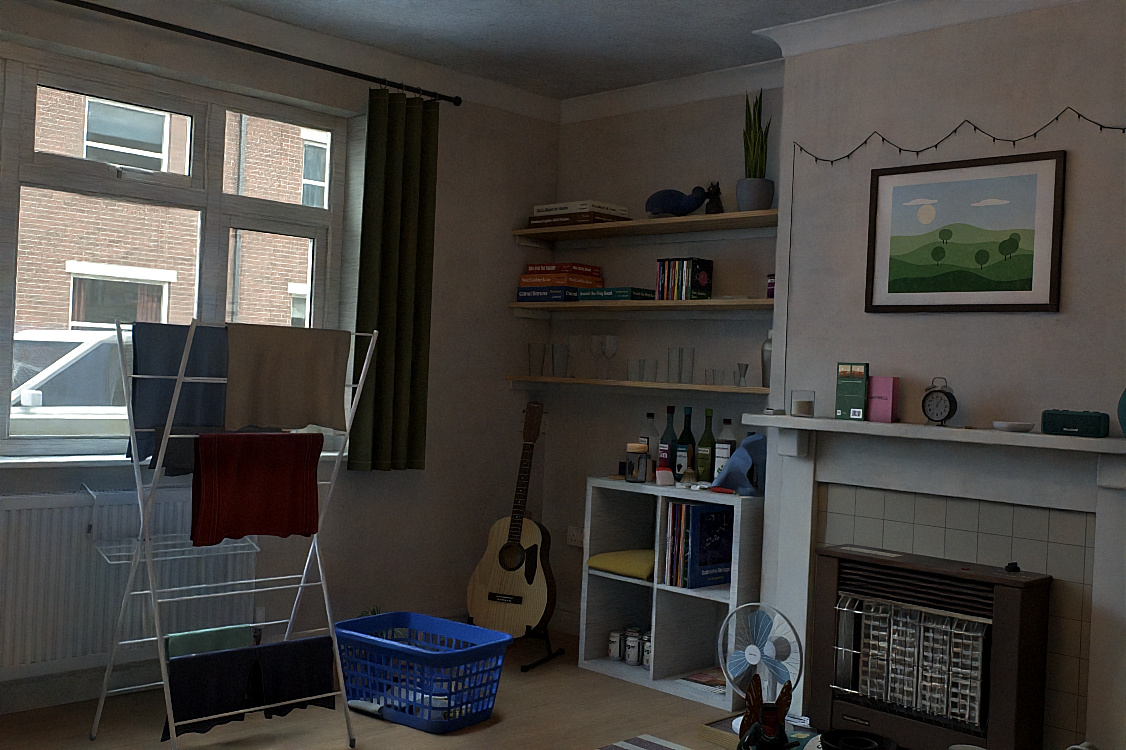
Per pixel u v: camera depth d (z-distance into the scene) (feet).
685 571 14.348
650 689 14.486
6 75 12.579
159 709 12.740
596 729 12.749
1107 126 11.050
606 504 15.591
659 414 16.361
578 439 17.468
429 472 16.369
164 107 13.930
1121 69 10.975
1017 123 11.669
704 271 15.166
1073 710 11.062
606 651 15.694
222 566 13.783
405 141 15.308
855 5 12.574
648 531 16.227
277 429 12.437
